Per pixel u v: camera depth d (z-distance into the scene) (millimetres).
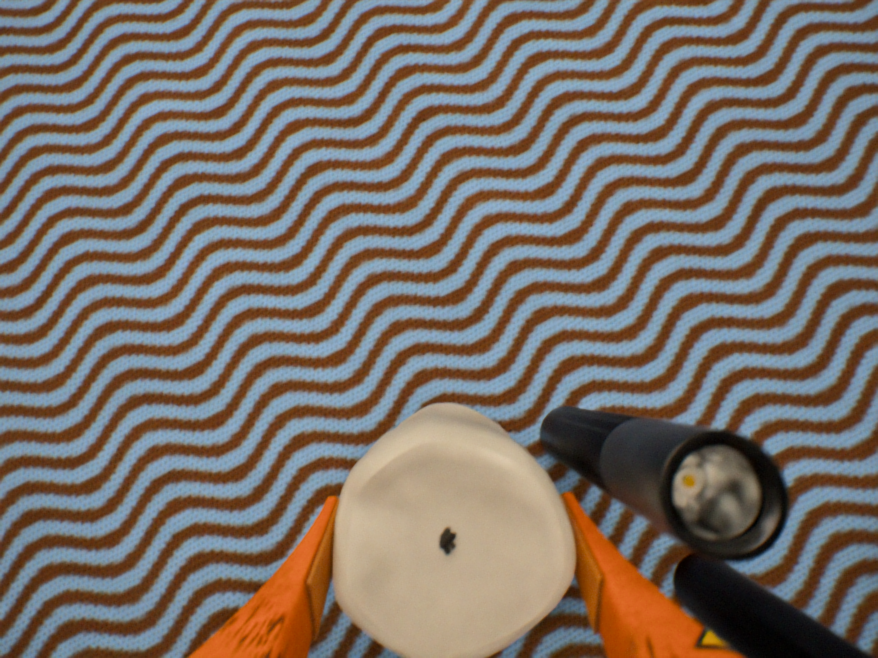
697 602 177
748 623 149
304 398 214
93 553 207
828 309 211
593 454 130
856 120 225
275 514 207
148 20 249
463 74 237
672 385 209
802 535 197
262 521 207
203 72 242
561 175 226
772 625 142
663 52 234
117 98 242
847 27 232
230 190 232
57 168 237
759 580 195
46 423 217
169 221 230
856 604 192
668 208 222
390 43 241
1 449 216
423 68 238
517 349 214
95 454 214
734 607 158
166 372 219
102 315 224
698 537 88
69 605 204
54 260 229
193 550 206
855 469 200
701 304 214
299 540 205
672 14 237
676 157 225
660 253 218
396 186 229
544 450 207
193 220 230
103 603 204
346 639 198
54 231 232
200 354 219
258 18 246
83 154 238
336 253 224
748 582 166
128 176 235
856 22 233
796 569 195
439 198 227
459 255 222
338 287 222
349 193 229
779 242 217
